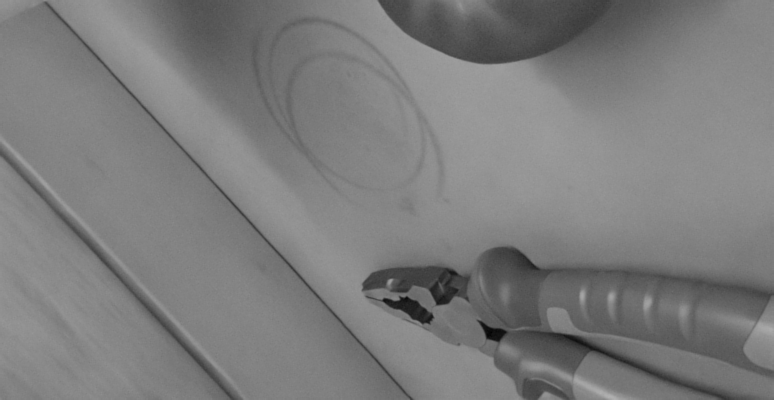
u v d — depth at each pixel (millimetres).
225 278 362
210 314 353
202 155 370
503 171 256
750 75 188
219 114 340
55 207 348
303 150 317
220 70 320
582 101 221
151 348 353
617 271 234
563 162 238
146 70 355
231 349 351
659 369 266
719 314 204
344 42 266
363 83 272
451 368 347
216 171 371
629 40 201
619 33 202
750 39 183
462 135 257
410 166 283
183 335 346
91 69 369
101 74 371
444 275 297
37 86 355
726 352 205
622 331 227
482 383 338
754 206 208
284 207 353
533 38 158
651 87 205
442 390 363
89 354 340
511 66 229
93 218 344
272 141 327
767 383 241
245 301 362
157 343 355
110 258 345
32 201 353
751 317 199
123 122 367
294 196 342
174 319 345
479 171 262
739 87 191
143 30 337
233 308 358
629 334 226
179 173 370
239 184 365
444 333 307
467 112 250
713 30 187
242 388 347
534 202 255
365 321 369
